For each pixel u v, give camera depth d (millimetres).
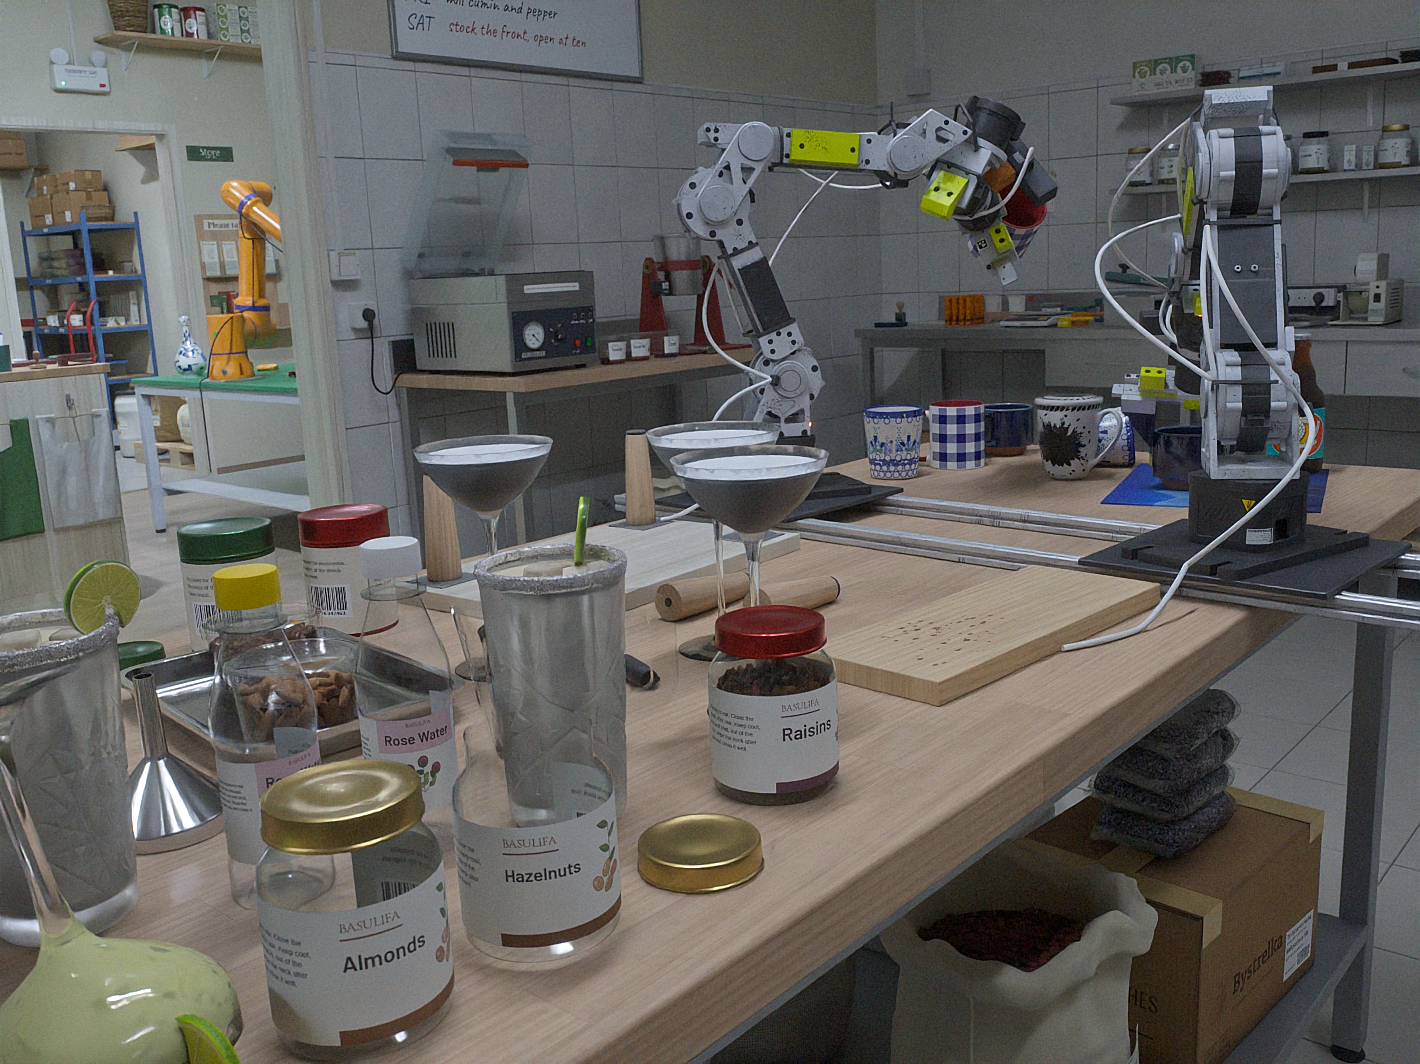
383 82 3653
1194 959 1418
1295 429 1157
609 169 4348
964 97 5217
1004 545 1307
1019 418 1973
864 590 1237
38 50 6947
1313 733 3071
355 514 1158
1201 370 1174
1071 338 4412
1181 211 1438
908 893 712
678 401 4624
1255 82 4268
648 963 593
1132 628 1054
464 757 857
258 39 7652
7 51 6829
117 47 7263
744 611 795
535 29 4039
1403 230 4251
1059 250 5067
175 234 7666
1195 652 1016
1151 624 1082
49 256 10450
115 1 7229
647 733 886
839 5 5221
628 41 4346
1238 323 1204
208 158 7730
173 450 8541
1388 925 2200
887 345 4966
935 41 5257
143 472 8432
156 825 733
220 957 614
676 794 781
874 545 1404
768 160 1512
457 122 3859
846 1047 1567
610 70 4297
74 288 11049
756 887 660
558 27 4109
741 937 612
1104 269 4960
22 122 6912
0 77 6817
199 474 8006
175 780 751
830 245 5332
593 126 4274
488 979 585
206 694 1008
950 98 5257
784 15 4964
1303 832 1604
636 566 1302
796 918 632
